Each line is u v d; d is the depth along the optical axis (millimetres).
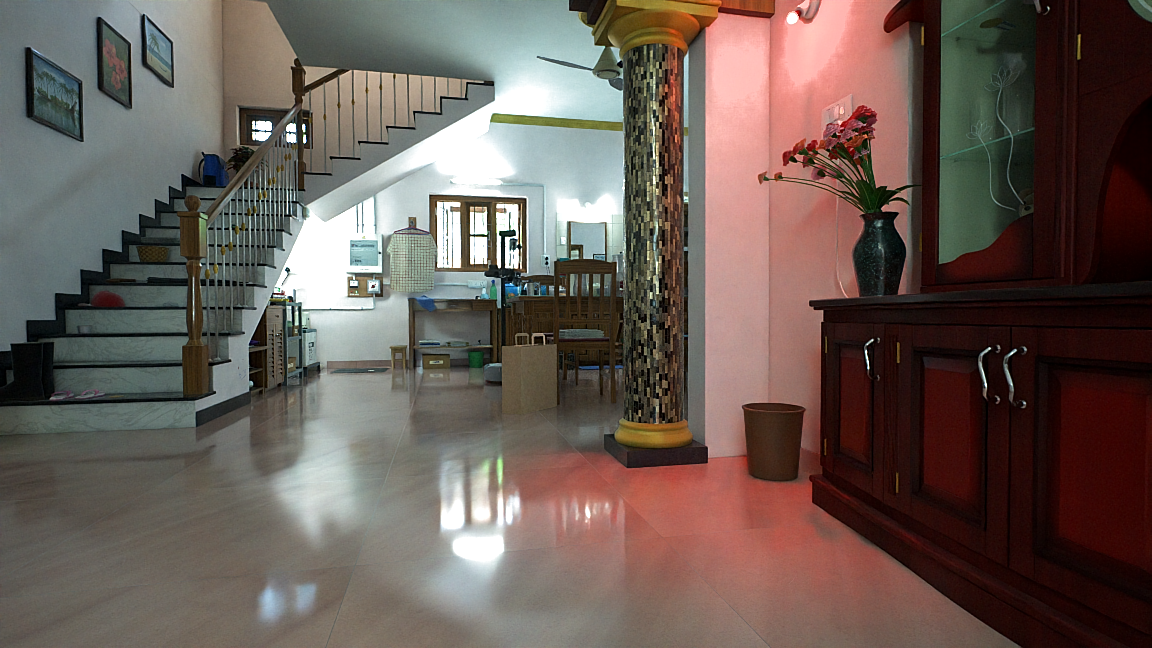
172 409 3226
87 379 3365
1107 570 950
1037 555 1056
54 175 3719
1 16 3282
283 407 3948
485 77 6114
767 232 2552
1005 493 1123
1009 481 1119
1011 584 1127
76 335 3565
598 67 4750
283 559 1480
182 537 1630
